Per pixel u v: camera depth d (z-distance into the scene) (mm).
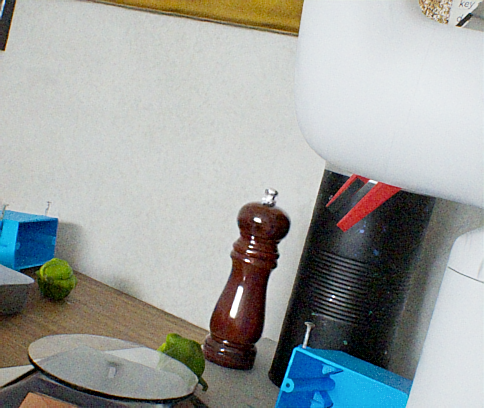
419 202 679
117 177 1021
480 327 356
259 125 901
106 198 1029
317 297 690
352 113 362
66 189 1073
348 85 359
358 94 359
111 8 1046
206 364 724
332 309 683
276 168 884
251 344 734
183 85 968
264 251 721
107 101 1040
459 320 365
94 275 1033
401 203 672
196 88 956
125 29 1030
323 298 687
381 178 385
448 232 768
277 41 894
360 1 351
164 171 976
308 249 709
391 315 693
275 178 884
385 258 677
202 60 954
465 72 351
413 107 353
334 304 683
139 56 1013
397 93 354
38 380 476
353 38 354
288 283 866
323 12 358
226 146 925
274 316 873
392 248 677
